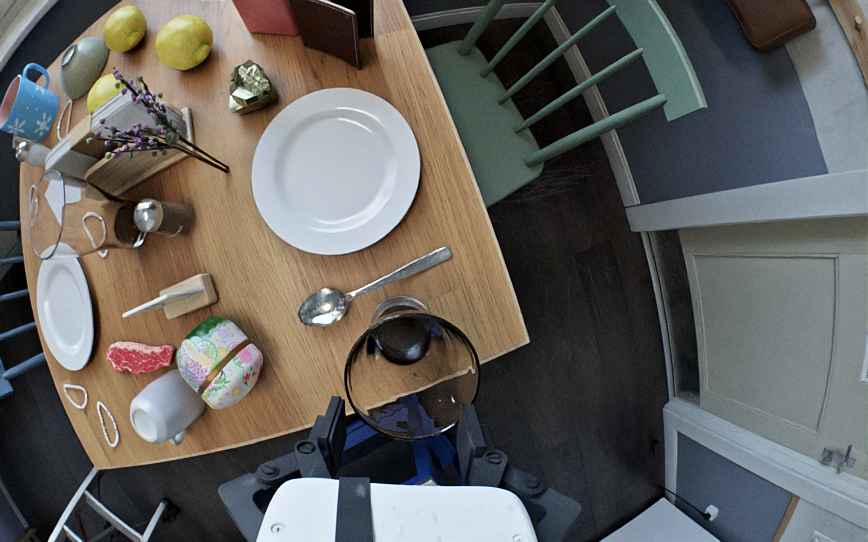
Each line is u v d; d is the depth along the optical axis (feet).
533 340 3.904
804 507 1.367
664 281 4.099
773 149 1.749
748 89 1.752
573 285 3.982
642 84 2.958
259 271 1.123
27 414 2.277
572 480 4.095
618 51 3.036
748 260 2.612
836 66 0.789
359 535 0.263
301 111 1.085
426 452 2.127
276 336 1.138
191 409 0.964
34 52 0.671
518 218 3.840
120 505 2.800
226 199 1.093
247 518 0.295
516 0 3.420
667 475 4.405
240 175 1.100
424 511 0.321
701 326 3.559
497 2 1.659
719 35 1.749
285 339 1.144
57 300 0.882
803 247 1.828
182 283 0.991
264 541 0.236
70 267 0.886
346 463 2.786
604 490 4.222
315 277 1.160
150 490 2.985
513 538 0.290
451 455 3.260
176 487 3.094
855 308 1.245
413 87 1.204
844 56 0.664
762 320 2.536
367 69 1.172
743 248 2.617
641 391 4.247
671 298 4.037
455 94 2.178
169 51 0.837
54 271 0.868
